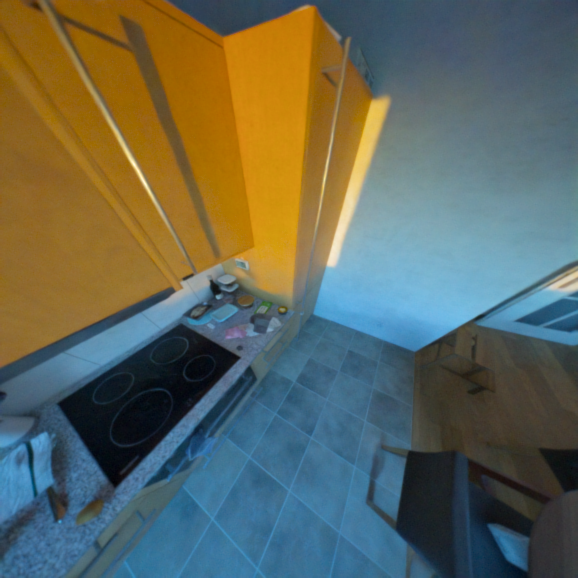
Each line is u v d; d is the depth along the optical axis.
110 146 0.363
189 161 0.497
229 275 1.267
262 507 0.972
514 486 0.886
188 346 0.966
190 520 0.933
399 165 0.883
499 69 0.597
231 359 0.906
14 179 0.292
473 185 0.810
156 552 0.855
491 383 1.355
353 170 0.989
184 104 0.431
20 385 0.655
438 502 0.607
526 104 0.616
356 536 0.901
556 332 1.847
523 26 0.534
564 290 1.531
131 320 0.894
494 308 2.066
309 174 0.612
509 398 1.453
